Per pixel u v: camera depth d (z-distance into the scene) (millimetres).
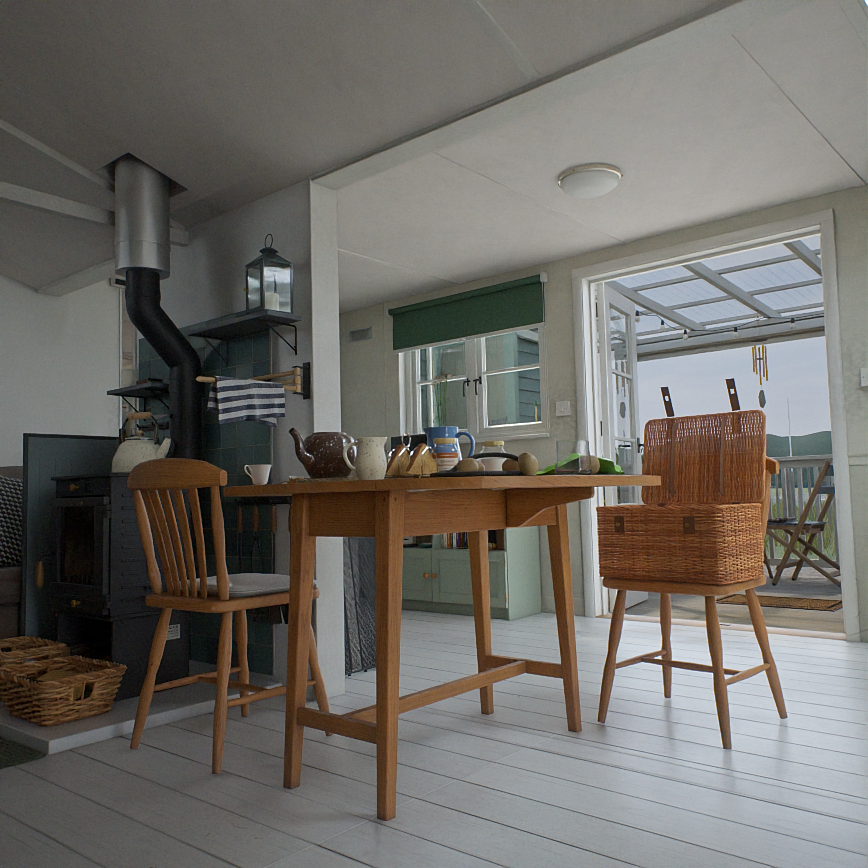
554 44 2188
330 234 3015
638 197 3836
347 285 5275
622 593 2490
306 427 2935
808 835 1657
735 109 2983
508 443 5003
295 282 3008
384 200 3785
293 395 2990
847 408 3764
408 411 5654
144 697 2337
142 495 2329
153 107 2725
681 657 3413
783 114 3036
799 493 6391
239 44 2375
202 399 3314
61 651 2892
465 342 5373
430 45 2260
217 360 3255
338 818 1791
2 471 3953
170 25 2348
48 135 2986
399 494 1871
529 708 2658
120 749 2342
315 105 2581
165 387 3338
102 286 4711
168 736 2455
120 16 2347
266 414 2790
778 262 5490
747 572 2475
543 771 2057
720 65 2673
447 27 2188
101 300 4700
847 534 3721
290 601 2040
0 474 3927
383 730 1796
